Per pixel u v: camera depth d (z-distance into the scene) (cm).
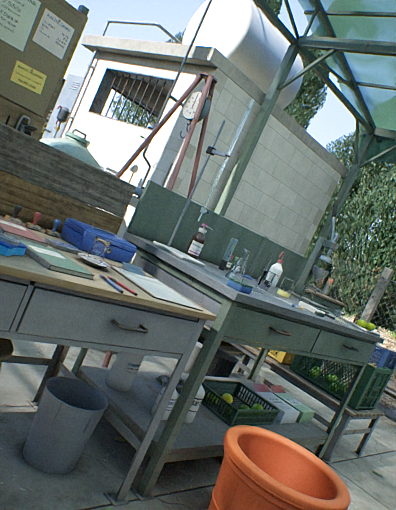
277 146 518.4
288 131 521.6
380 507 274.2
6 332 120.5
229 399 259.2
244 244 277.6
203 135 321.6
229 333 183.5
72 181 191.2
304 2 482.5
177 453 190.4
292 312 205.0
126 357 216.6
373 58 499.2
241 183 501.7
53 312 127.2
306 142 549.4
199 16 542.9
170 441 183.3
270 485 163.9
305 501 162.4
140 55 495.1
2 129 166.5
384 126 606.8
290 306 217.1
